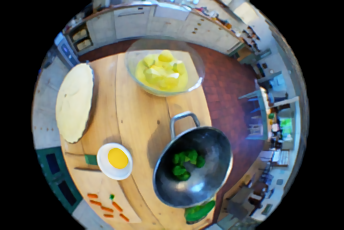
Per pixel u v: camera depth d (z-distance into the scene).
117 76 0.262
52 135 0.350
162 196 0.152
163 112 0.294
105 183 0.182
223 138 0.213
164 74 0.259
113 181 0.194
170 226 0.215
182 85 0.290
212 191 0.187
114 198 0.177
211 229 0.882
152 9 0.583
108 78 0.251
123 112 0.257
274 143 2.385
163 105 0.297
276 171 1.620
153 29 1.073
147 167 0.255
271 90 3.747
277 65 1.326
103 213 0.126
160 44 1.383
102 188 0.172
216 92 1.578
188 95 0.330
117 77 0.262
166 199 0.153
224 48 1.713
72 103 0.134
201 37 1.391
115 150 0.215
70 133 0.134
